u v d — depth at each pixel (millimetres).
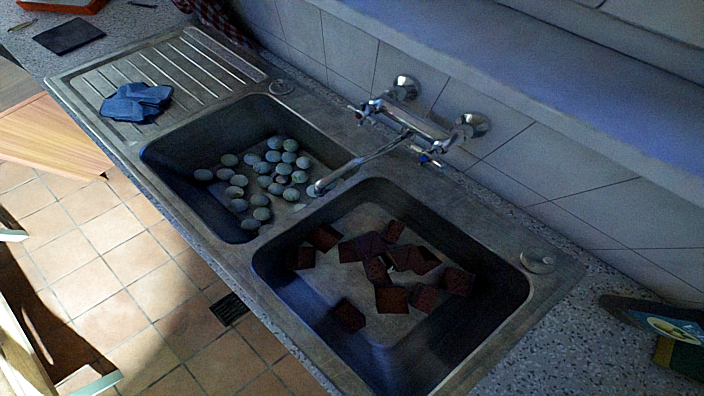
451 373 371
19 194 1454
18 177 1499
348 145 534
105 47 677
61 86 617
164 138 558
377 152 405
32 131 1037
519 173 403
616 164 287
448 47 302
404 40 321
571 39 305
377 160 518
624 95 268
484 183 488
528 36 308
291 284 521
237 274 429
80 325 1172
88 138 1213
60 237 1345
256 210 639
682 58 263
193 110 588
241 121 657
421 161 382
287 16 487
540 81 278
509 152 382
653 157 238
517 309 404
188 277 1252
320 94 597
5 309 1028
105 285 1242
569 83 276
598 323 394
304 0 388
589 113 259
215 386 1069
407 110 378
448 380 365
